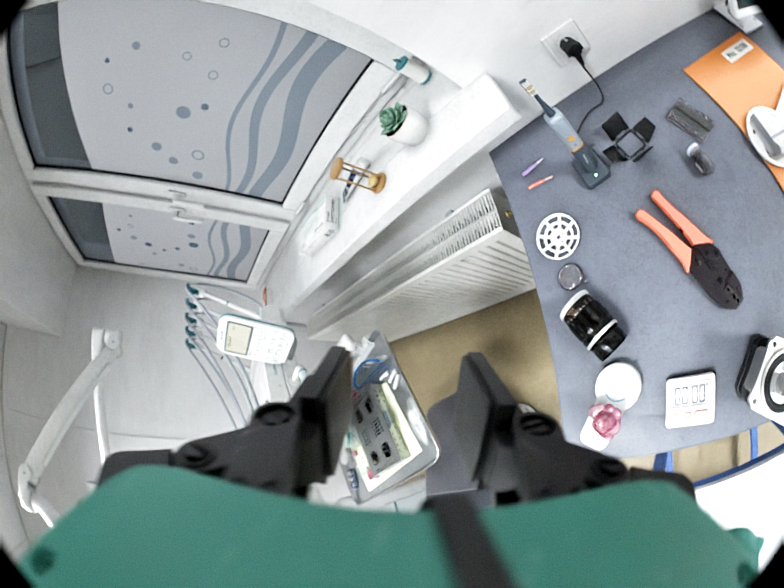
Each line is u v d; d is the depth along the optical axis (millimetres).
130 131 543
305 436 61
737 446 349
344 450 784
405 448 581
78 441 787
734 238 199
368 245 1039
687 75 209
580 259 438
